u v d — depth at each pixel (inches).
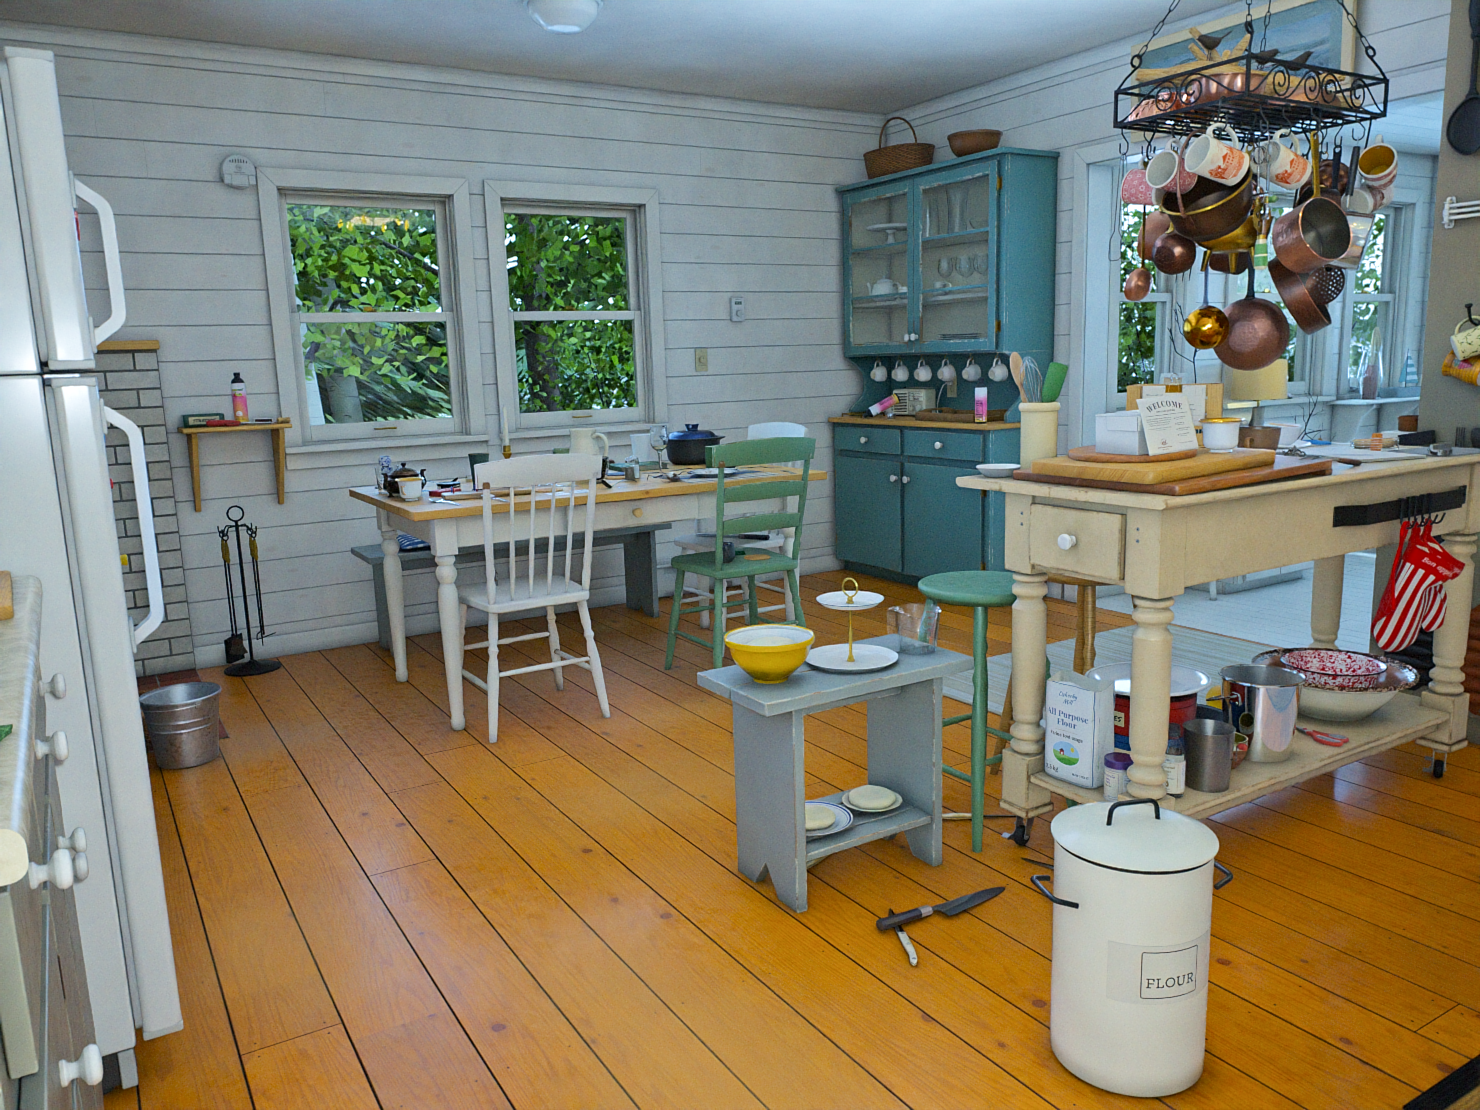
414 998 84.13
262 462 181.91
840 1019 79.72
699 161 215.71
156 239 169.66
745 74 198.81
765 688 93.38
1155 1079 69.86
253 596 184.03
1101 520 92.04
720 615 157.76
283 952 91.43
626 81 201.02
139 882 72.21
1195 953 69.10
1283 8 158.63
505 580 154.40
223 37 167.04
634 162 208.69
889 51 186.76
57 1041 39.39
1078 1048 71.86
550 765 132.12
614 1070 74.81
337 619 191.69
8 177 63.46
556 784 126.08
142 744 71.33
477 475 133.19
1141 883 67.60
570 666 175.08
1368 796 115.50
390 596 166.49
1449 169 123.69
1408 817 110.15
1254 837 106.85
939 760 101.40
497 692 140.77
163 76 167.22
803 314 233.19
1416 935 88.43
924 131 227.75
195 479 173.16
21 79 63.15
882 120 236.37
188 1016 82.72
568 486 158.76
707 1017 80.51
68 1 148.94
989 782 122.56
